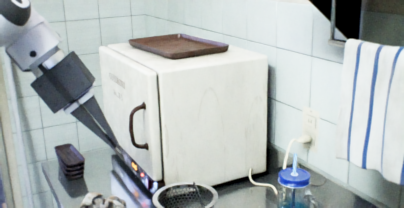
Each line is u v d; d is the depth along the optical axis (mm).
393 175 836
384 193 1049
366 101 875
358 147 910
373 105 861
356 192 1100
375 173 1064
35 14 830
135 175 1426
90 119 888
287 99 1316
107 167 1487
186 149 1237
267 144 1401
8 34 736
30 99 2057
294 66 1265
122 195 1307
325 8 970
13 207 2130
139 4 2188
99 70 2174
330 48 1130
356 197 1096
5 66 1921
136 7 2185
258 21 1383
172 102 1182
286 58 1291
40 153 2136
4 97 2007
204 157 1270
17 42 807
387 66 824
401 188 1006
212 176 1299
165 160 1215
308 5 1177
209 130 1257
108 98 1495
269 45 1356
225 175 1320
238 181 1370
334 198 1167
